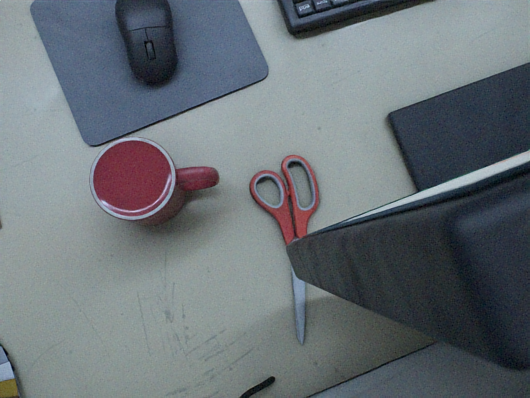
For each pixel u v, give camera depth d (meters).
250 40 0.601
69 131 0.574
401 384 0.495
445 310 0.113
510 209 0.097
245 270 0.569
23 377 0.536
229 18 0.602
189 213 0.572
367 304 0.193
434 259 0.108
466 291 0.099
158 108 0.581
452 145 0.593
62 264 0.554
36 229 0.557
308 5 0.590
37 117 0.573
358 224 0.212
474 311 0.098
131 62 0.561
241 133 0.589
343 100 0.604
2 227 0.554
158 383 0.546
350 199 0.589
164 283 0.560
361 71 0.611
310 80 0.604
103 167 0.477
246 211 0.578
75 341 0.545
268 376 0.556
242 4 0.610
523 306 0.094
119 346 0.548
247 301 0.564
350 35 0.616
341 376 0.562
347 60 0.611
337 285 0.245
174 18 0.597
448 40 0.625
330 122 0.599
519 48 0.631
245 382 0.553
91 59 0.583
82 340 0.545
